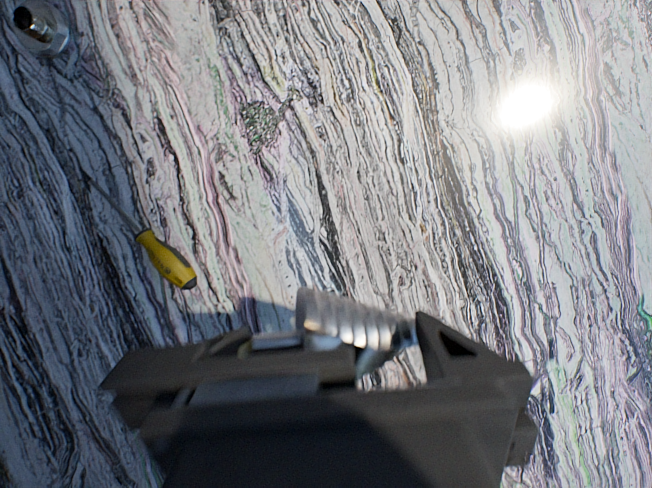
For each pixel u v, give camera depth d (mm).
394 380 412
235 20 378
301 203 396
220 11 379
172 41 388
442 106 369
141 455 458
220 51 384
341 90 377
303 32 373
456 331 130
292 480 67
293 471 69
